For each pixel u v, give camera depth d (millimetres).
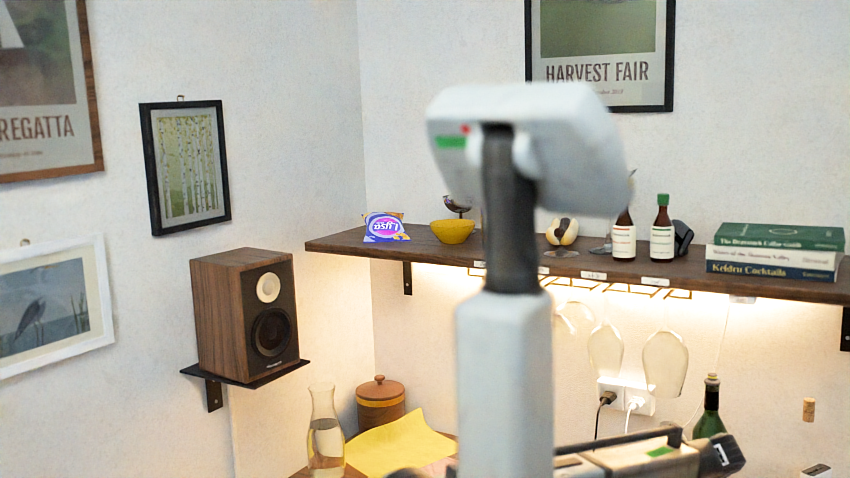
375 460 1964
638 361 1800
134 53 1461
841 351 1568
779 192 1575
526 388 762
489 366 761
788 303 1605
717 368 1706
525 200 785
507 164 763
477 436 783
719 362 1702
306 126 1895
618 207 772
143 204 1502
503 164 766
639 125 1700
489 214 783
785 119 1545
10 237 1281
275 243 1830
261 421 1832
